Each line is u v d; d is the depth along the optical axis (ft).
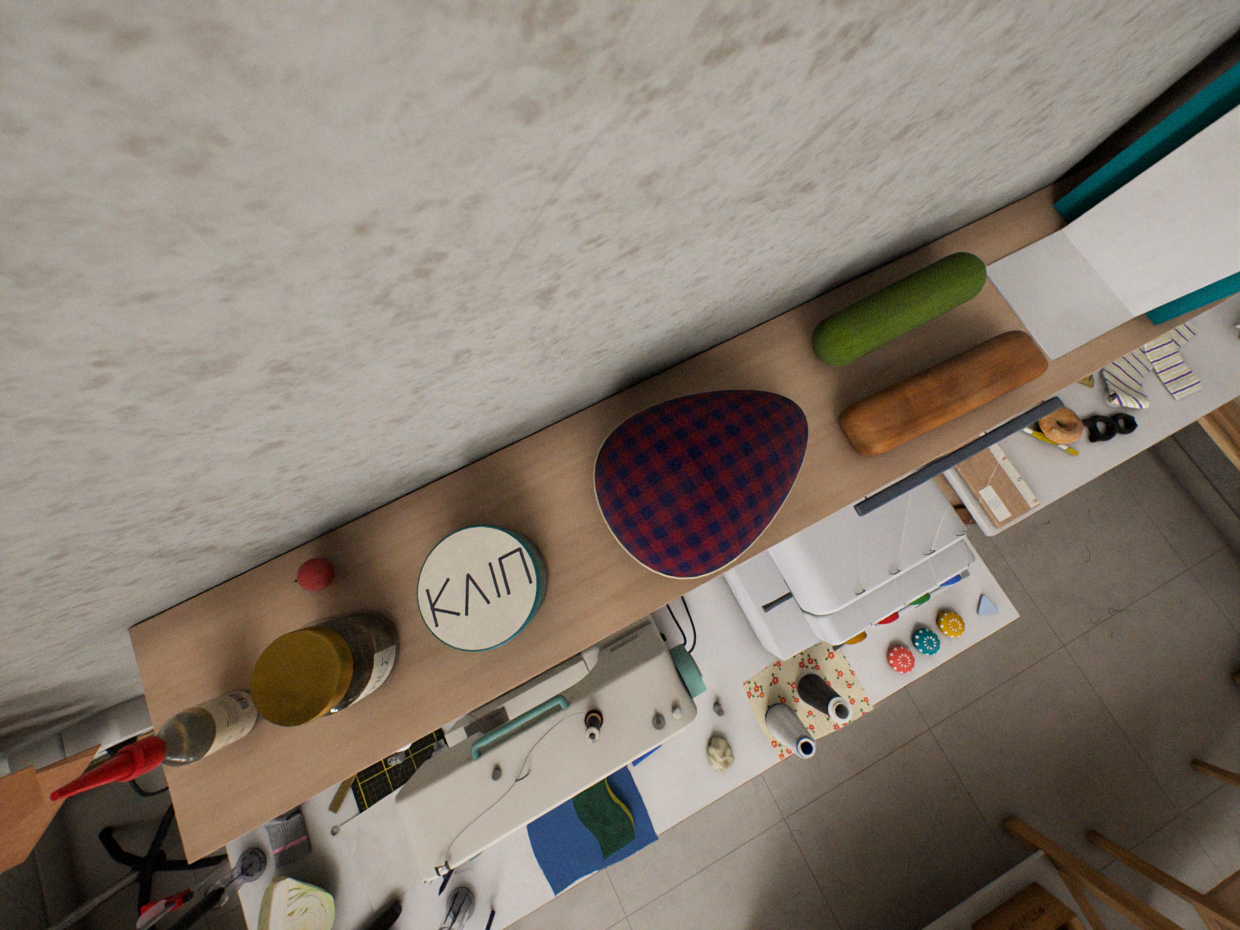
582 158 0.425
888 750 4.650
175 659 0.989
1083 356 1.161
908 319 1.050
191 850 0.910
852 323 1.028
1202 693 4.788
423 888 2.324
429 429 0.809
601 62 0.350
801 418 0.957
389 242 0.408
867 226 0.918
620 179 0.473
